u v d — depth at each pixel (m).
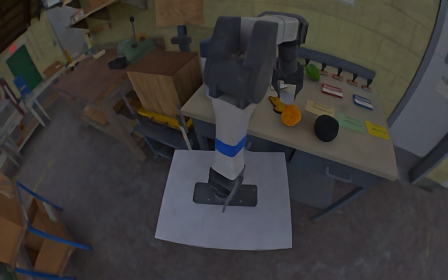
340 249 0.949
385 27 0.513
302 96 0.696
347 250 0.927
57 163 1.638
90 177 1.502
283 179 0.533
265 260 1.003
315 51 0.859
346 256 0.898
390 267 0.684
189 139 1.014
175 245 1.108
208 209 0.490
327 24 0.713
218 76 0.241
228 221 0.464
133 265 0.982
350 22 0.627
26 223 0.466
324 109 0.637
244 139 0.345
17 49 2.079
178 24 0.920
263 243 0.414
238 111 0.260
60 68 2.301
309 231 1.094
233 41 0.231
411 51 0.485
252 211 0.477
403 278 0.538
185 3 0.805
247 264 0.997
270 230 0.436
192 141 1.126
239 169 0.389
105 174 1.523
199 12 0.821
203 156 0.611
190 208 0.495
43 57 3.227
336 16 0.648
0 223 0.256
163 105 1.032
